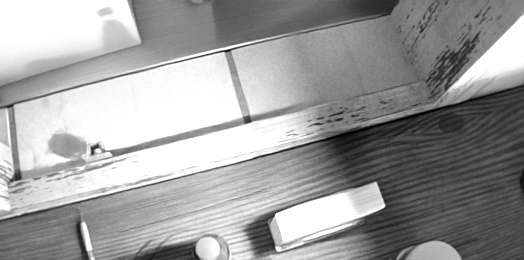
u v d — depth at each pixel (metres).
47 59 0.795
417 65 0.826
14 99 0.815
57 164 0.779
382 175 0.784
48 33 0.726
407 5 0.804
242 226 0.754
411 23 0.807
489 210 0.766
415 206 0.768
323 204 0.639
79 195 0.739
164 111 0.813
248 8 0.880
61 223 0.748
